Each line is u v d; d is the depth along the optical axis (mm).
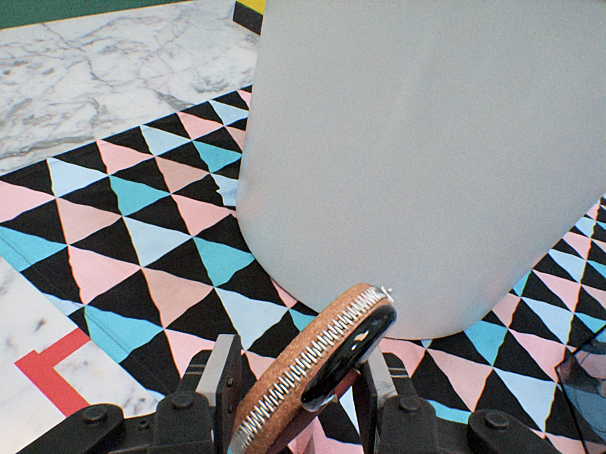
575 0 168
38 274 304
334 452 264
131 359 279
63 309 291
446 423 108
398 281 291
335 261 298
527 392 338
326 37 226
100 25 597
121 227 353
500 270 290
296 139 271
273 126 287
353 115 235
